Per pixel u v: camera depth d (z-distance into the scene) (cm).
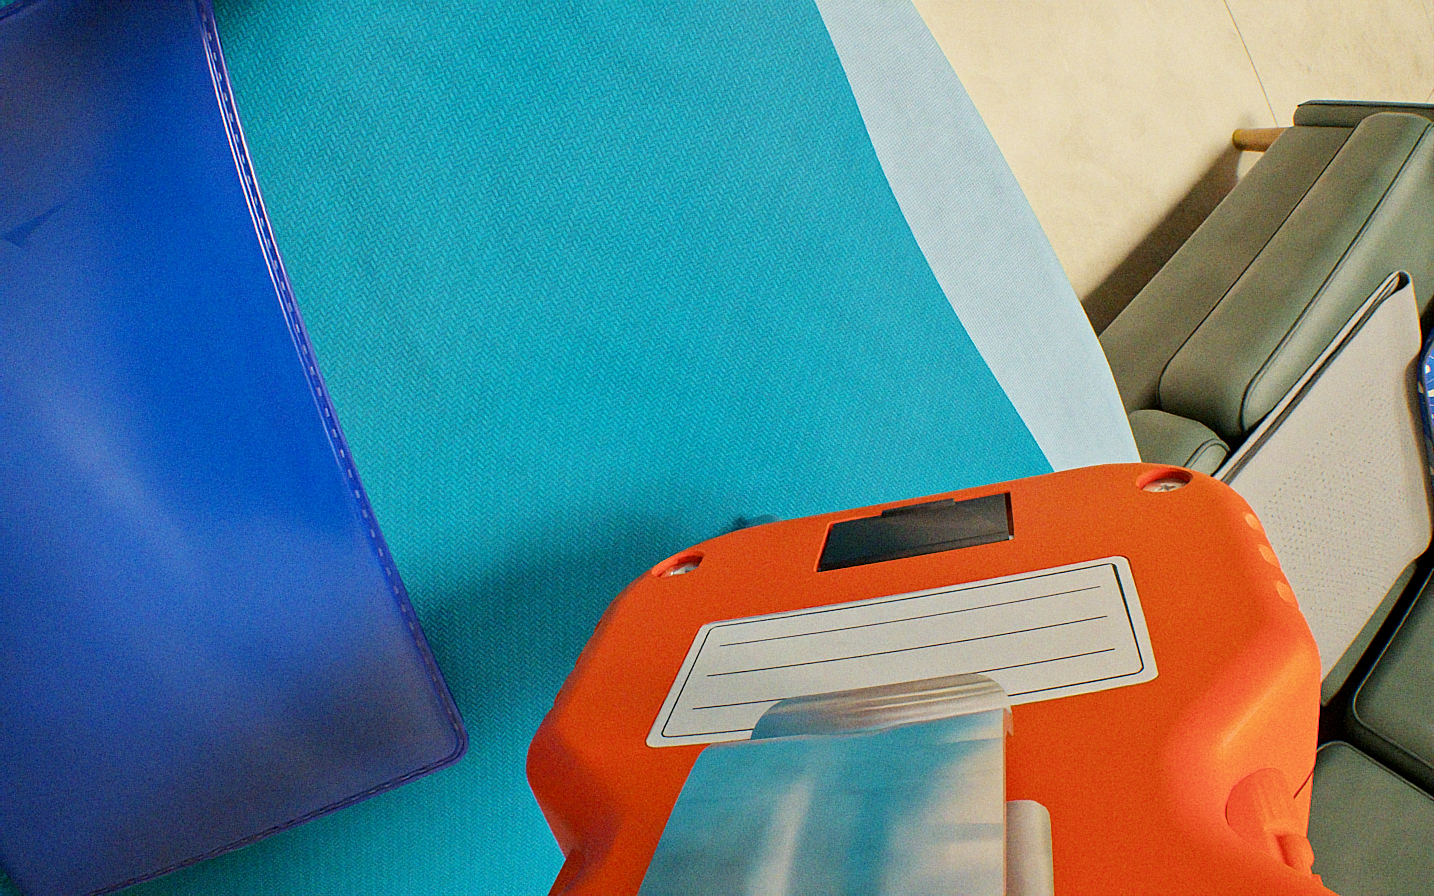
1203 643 6.5
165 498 12.0
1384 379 88.3
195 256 11.4
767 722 6.6
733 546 10.8
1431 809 83.8
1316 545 88.3
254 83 11.8
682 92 14.4
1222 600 6.9
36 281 10.4
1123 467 9.8
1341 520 89.7
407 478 14.2
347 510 13.1
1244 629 6.4
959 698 6.3
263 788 13.4
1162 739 5.7
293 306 12.2
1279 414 82.4
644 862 6.1
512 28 13.2
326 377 13.3
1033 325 18.4
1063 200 119.5
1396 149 90.4
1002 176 17.4
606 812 6.8
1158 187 126.3
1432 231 91.9
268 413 12.3
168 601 12.3
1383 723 95.1
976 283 17.6
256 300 11.9
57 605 11.5
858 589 9.0
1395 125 93.0
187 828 13.0
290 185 12.4
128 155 10.6
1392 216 87.4
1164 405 91.8
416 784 15.3
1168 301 104.7
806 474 16.9
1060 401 19.1
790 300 16.0
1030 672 6.9
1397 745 92.4
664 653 8.9
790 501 16.9
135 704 12.3
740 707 7.6
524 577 15.3
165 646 12.4
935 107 16.4
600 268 14.7
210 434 12.1
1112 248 124.9
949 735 5.1
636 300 15.0
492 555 15.0
